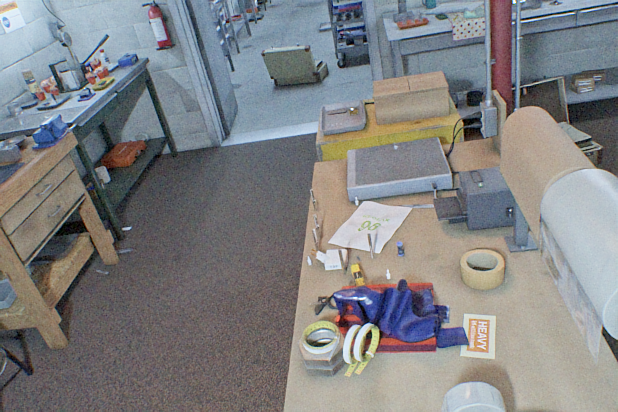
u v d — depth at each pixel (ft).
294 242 10.512
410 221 5.285
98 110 11.391
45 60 13.270
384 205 5.618
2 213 7.805
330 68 20.358
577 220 2.651
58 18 13.481
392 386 3.615
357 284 4.481
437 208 5.064
